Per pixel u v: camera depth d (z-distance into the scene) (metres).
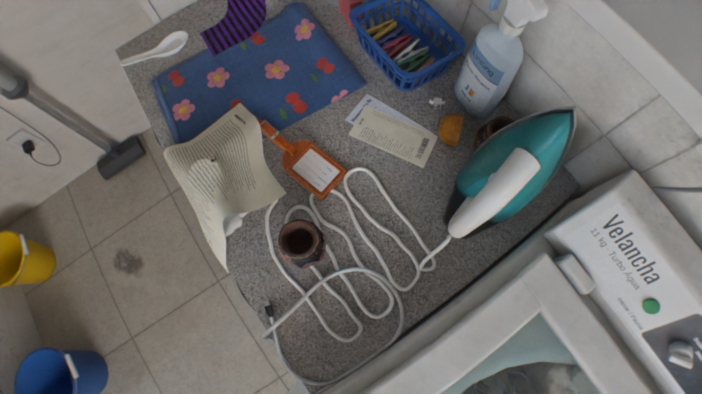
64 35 1.002
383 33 0.654
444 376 0.414
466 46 0.638
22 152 1.230
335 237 0.559
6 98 1.028
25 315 1.308
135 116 1.491
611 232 0.419
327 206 0.574
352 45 0.668
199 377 1.277
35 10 0.887
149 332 1.328
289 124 0.615
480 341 0.426
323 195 0.571
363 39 0.620
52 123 1.226
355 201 0.569
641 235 0.394
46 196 1.494
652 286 0.397
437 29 0.616
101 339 1.315
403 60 0.629
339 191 0.581
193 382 1.271
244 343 1.319
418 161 0.594
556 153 0.371
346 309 0.526
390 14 0.692
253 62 0.655
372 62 0.655
